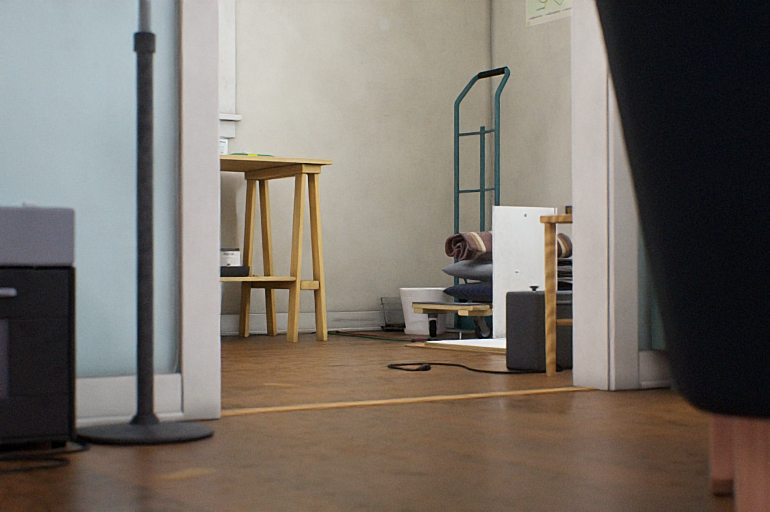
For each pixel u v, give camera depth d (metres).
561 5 6.210
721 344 1.298
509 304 3.852
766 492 1.339
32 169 2.441
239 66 5.922
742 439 1.344
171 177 2.591
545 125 6.311
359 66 6.263
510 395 3.078
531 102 6.403
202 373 2.603
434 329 5.686
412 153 6.423
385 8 6.346
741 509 1.343
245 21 5.940
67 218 2.200
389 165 6.350
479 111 6.645
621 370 3.202
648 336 3.275
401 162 6.387
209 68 2.617
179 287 2.595
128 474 1.918
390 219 6.350
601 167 3.222
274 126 6.014
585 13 3.274
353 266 6.235
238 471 1.943
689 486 1.798
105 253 2.516
